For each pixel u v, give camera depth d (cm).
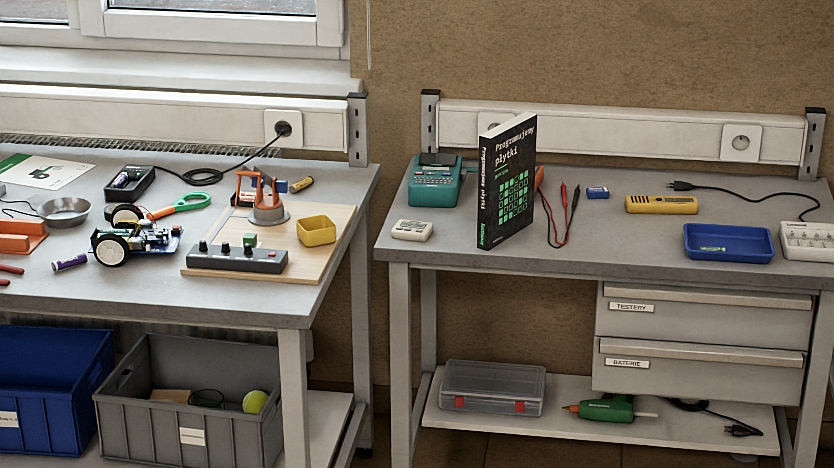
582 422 291.3
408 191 268.6
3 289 227.7
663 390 260.5
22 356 301.3
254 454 268.7
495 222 249.4
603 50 279.0
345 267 312.1
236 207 256.7
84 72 295.3
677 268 243.6
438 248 251.3
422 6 281.0
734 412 294.8
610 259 246.7
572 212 265.5
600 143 281.9
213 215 256.3
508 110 282.2
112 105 278.5
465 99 287.7
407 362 265.2
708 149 278.7
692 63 277.2
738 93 278.4
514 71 284.1
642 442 285.9
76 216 249.7
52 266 233.2
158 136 280.0
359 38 286.4
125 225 242.8
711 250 246.9
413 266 256.1
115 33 306.1
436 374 310.3
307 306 221.6
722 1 270.4
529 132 251.1
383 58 287.5
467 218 264.1
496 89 286.6
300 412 230.8
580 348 311.8
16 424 276.9
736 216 264.6
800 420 257.8
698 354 252.7
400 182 300.1
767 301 245.5
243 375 293.7
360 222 282.3
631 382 260.8
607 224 261.2
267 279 229.8
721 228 254.7
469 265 250.2
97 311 224.9
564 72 282.5
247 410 288.4
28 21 313.9
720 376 257.1
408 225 256.8
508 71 284.3
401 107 291.9
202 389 298.1
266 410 266.9
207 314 221.7
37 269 234.8
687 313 252.1
